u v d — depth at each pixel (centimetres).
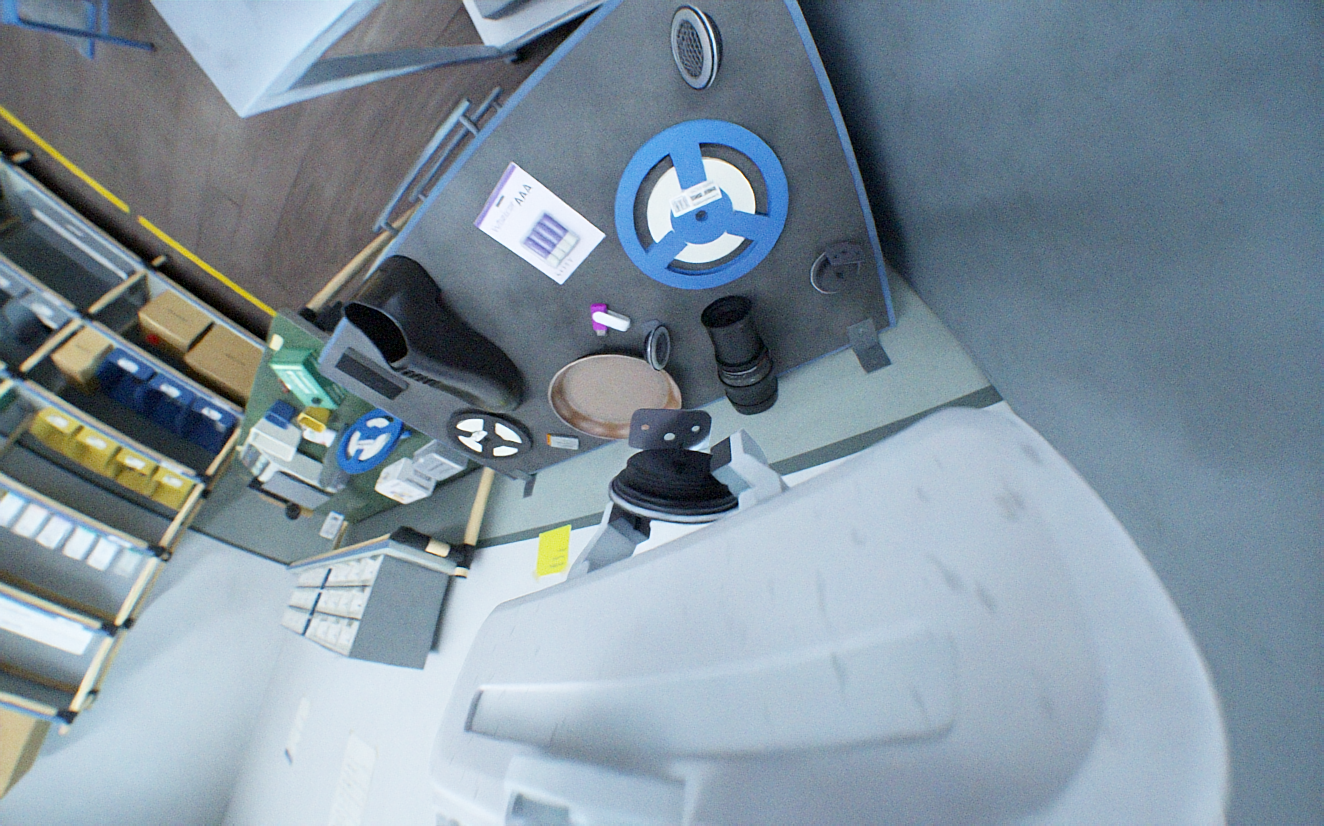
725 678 5.9
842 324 44.8
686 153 29.9
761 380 43.5
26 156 81.5
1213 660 9.4
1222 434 8.8
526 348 50.9
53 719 51.7
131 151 95.4
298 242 134.9
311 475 101.3
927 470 5.7
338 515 148.1
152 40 69.6
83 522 82.1
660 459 14.9
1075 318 17.1
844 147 29.3
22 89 64.8
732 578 7.3
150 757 82.2
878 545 5.5
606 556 14.5
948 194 25.9
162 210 117.0
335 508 144.0
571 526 65.9
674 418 17.2
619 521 14.7
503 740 8.1
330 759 69.1
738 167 31.5
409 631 64.5
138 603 103.6
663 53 24.9
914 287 44.9
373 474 110.2
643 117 28.8
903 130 27.3
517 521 77.5
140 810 69.1
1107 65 8.3
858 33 24.3
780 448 48.4
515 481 87.3
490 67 91.6
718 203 33.2
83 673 77.5
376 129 103.4
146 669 97.0
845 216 34.1
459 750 8.8
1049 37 10.0
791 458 46.5
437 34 83.9
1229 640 8.5
